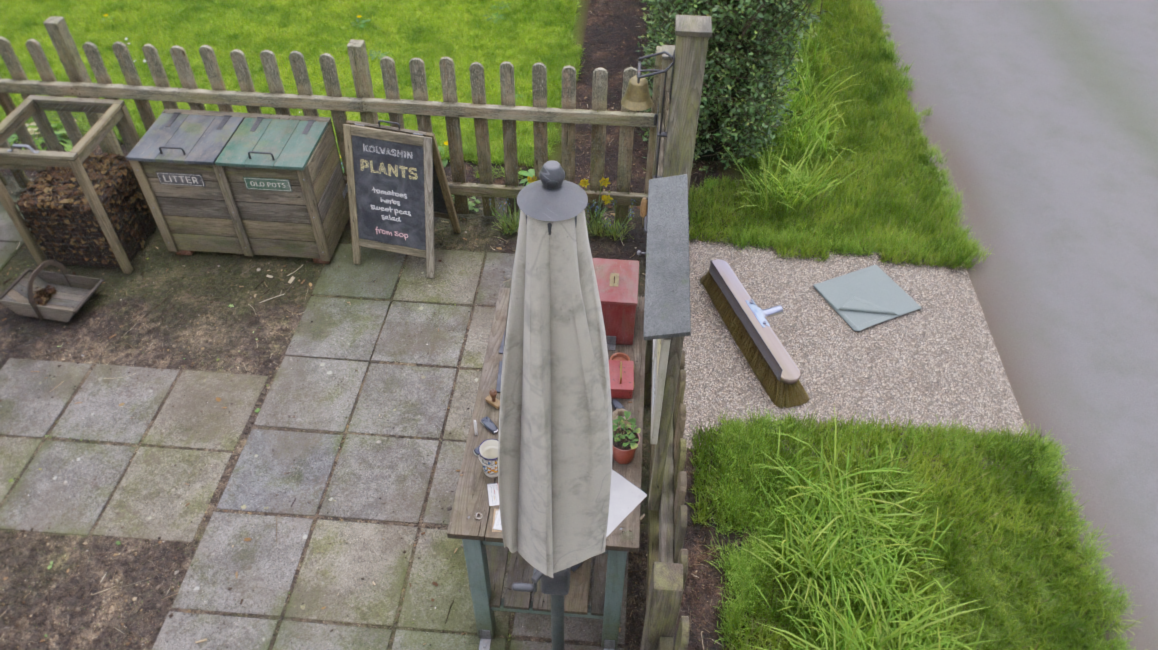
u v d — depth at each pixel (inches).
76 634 124.59
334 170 181.74
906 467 143.21
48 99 174.38
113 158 182.31
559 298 56.34
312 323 171.26
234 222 176.51
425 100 175.95
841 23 268.17
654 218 92.58
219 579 131.07
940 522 134.34
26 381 159.18
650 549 122.42
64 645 123.40
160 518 138.61
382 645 123.97
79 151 161.56
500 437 67.51
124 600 128.46
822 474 140.60
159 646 123.42
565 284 55.52
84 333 168.60
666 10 200.10
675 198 94.30
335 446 149.50
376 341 168.16
